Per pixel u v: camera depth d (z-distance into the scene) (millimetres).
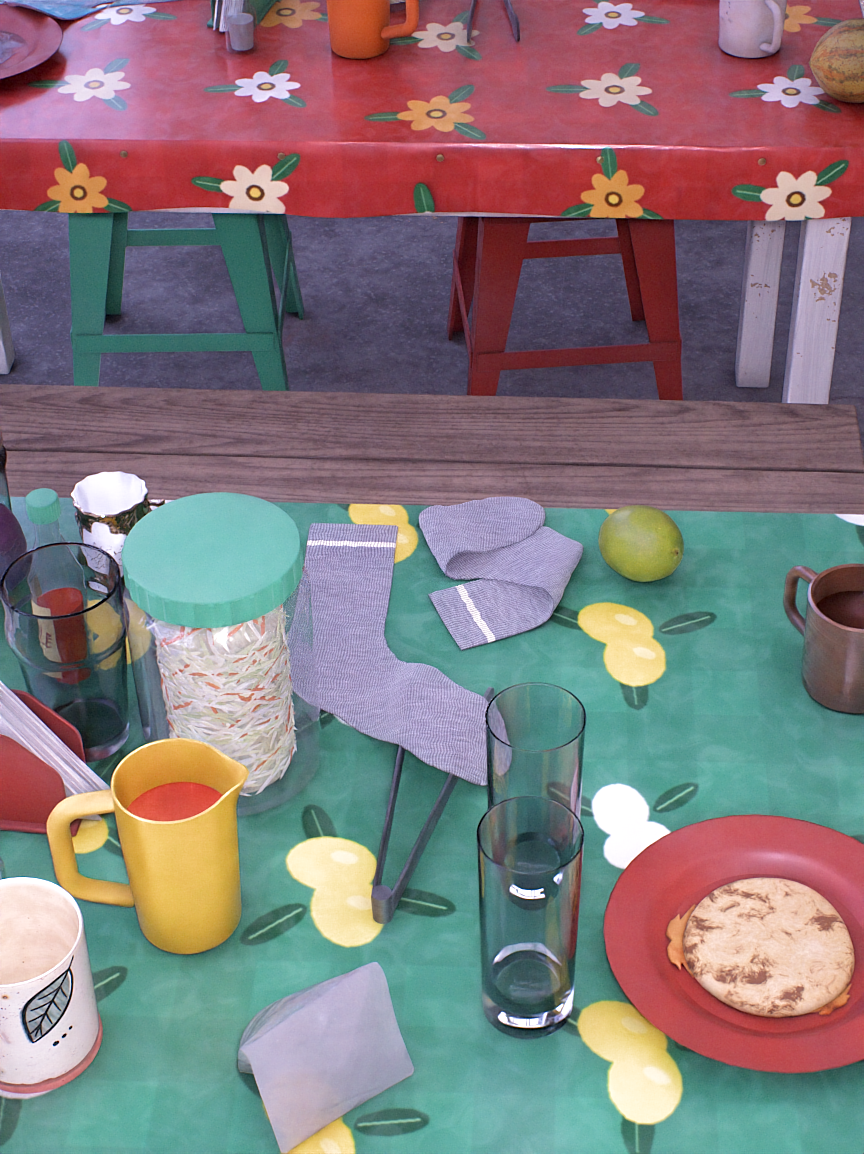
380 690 1563
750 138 2247
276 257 3291
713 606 1642
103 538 1642
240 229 2932
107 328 3340
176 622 1361
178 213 3624
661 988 1328
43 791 1442
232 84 2370
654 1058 1304
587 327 3317
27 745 1427
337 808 1478
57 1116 1278
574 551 1680
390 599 1656
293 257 3289
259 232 2935
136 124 2298
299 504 1755
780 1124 1264
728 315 3337
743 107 2303
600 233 3545
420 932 1387
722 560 1687
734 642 1609
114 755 1524
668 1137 1258
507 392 3179
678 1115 1271
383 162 2266
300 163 2272
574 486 2264
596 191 2272
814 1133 1259
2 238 3568
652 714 1547
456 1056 1308
